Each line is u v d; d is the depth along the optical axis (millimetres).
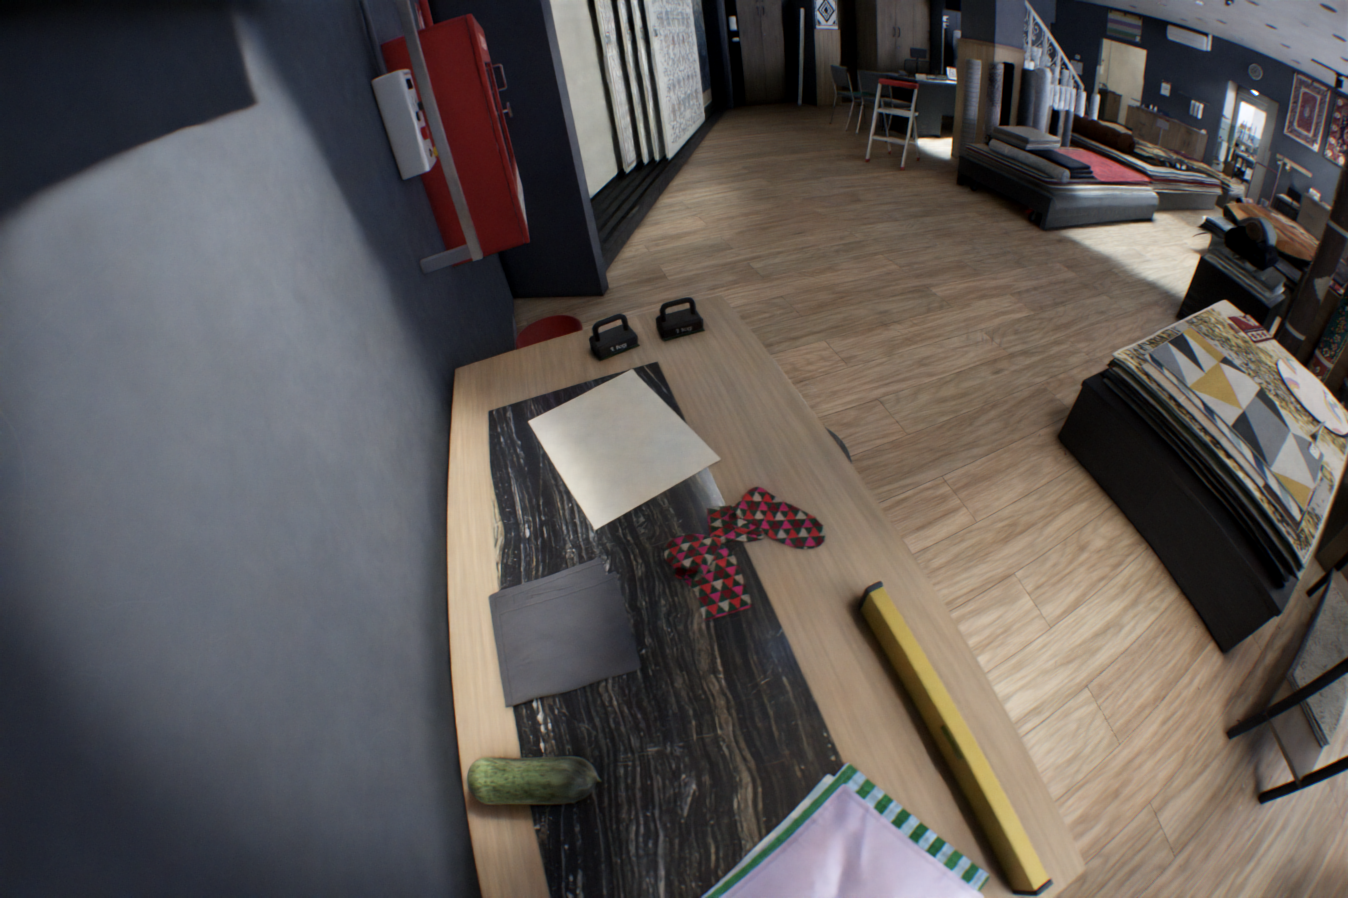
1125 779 695
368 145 775
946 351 1994
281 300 435
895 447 1658
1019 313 2145
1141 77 6561
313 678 328
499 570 658
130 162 197
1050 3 5687
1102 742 795
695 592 599
